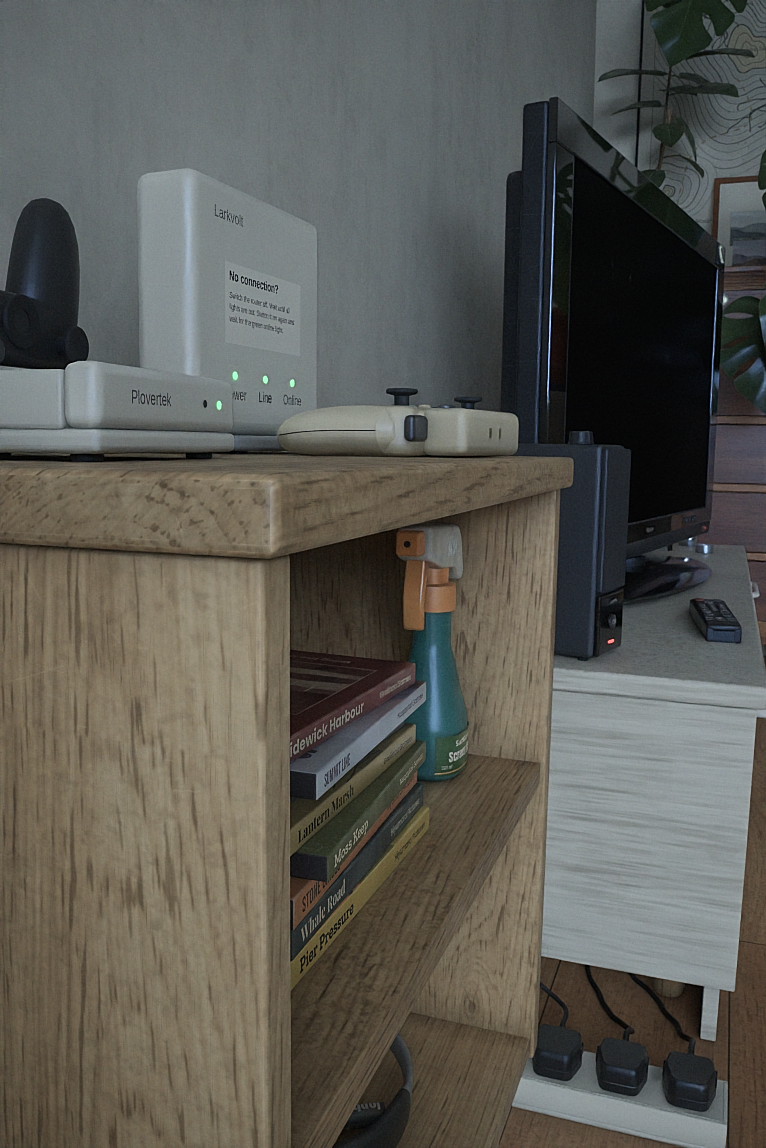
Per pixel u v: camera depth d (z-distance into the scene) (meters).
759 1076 0.936
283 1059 0.279
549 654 0.687
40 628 0.276
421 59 1.333
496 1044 0.720
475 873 0.520
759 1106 0.892
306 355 0.692
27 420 0.338
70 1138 0.298
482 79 1.645
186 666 0.260
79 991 0.288
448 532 0.650
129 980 0.281
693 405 1.789
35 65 0.611
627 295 1.387
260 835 0.259
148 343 0.573
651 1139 0.847
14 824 0.289
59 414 0.335
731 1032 1.009
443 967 0.747
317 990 0.402
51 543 0.263
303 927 0.407
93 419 0.332
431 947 0.443
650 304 1.493
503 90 1.791
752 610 1.337
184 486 0.244
